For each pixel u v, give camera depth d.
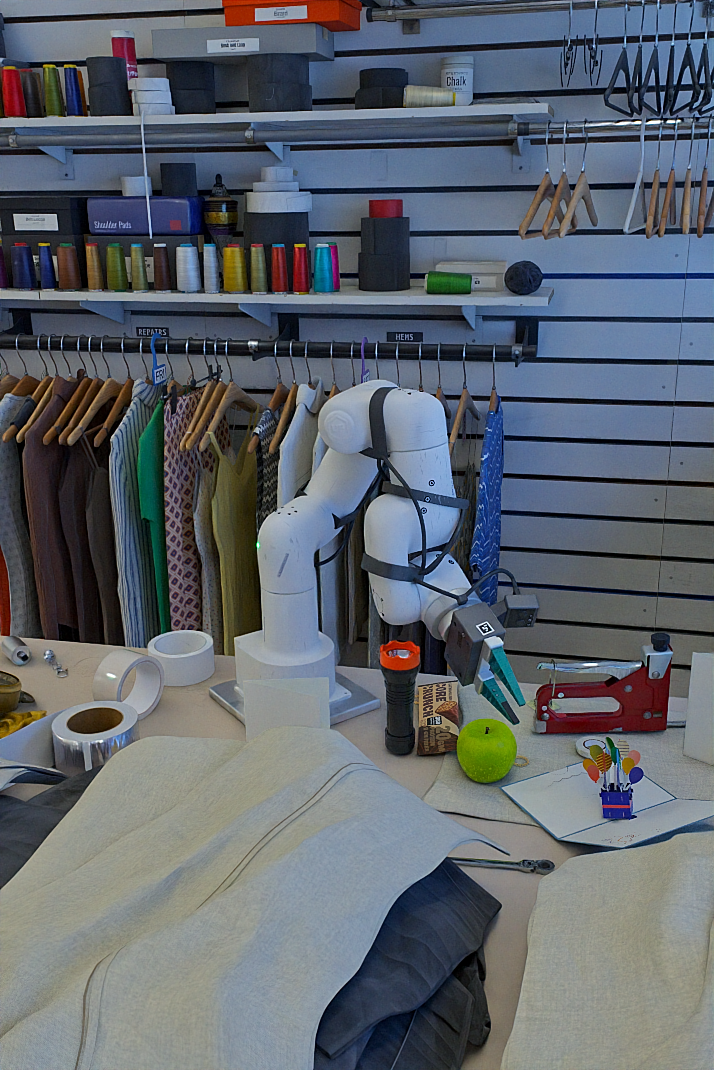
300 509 1.418
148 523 2.488
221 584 2.452
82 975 0.738
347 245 2.537
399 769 1.328
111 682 1.420
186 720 1.458
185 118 2.301
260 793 0.942
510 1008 0.946
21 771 1.041
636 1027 0.753
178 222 2.472
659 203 2.347
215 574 2.512
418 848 0.917
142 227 2.493
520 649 2.779
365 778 0.963
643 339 2.449
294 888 0.814
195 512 2.377
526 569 2.702
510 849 1.167
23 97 2.417
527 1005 0.799
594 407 2.526
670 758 1.344
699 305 2.397
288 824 0.891
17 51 2.572
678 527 2.574
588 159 2.351
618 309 2.440
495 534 2.319
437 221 2.470
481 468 2.129
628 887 0.921
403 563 1.281
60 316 2.774
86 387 2.506
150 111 2.322
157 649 1.598
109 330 2.754
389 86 2.283
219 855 0.867
